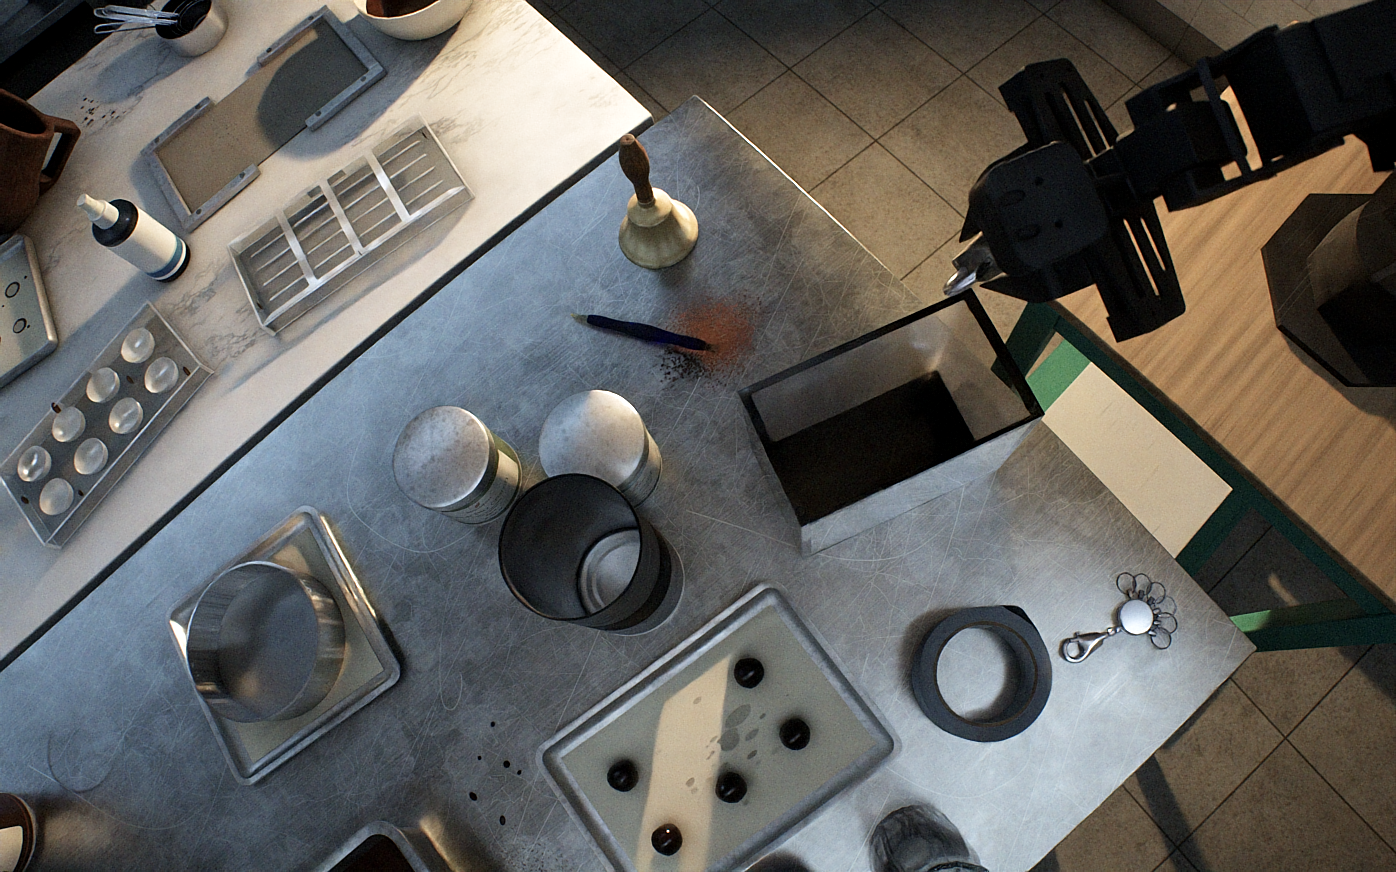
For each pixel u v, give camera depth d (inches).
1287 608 33.06
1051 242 13.12
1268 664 56.70
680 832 26.37
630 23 81.29
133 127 39.80
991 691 26.77
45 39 95.58
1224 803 54.51
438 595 30.30
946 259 69.33
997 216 13.19
